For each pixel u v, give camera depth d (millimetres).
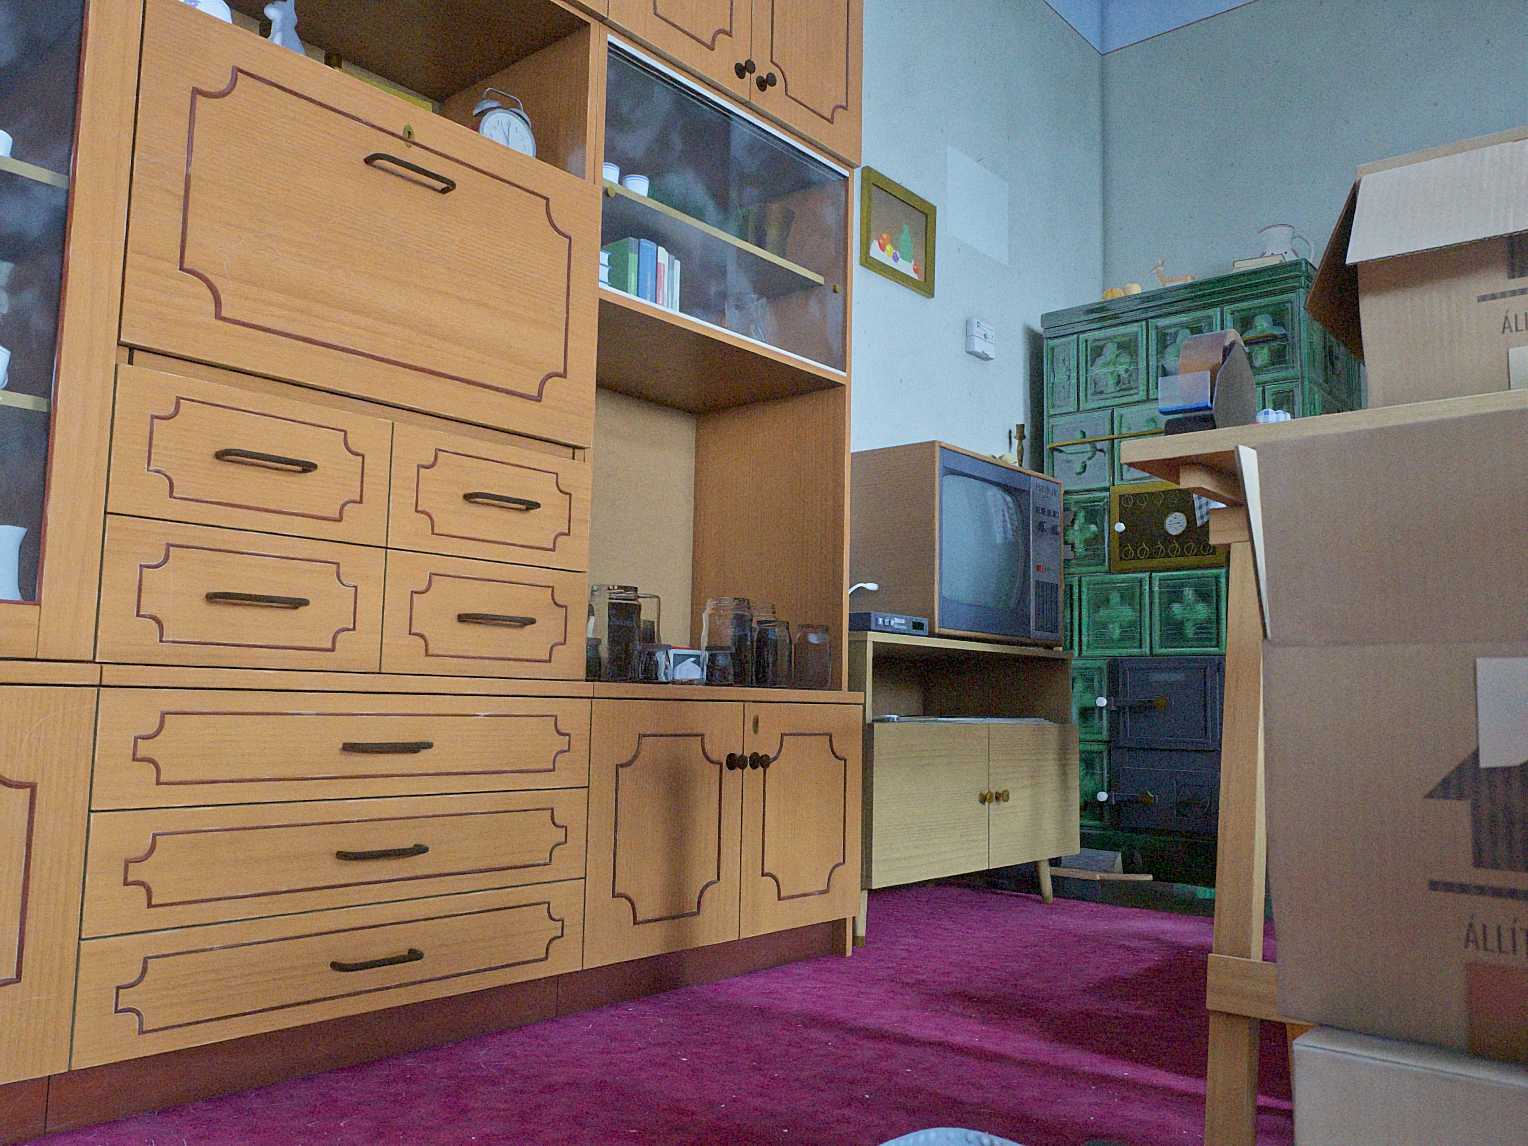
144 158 1385
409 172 1653
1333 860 719
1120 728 3509
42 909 1251
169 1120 1345
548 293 1828
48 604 1286
